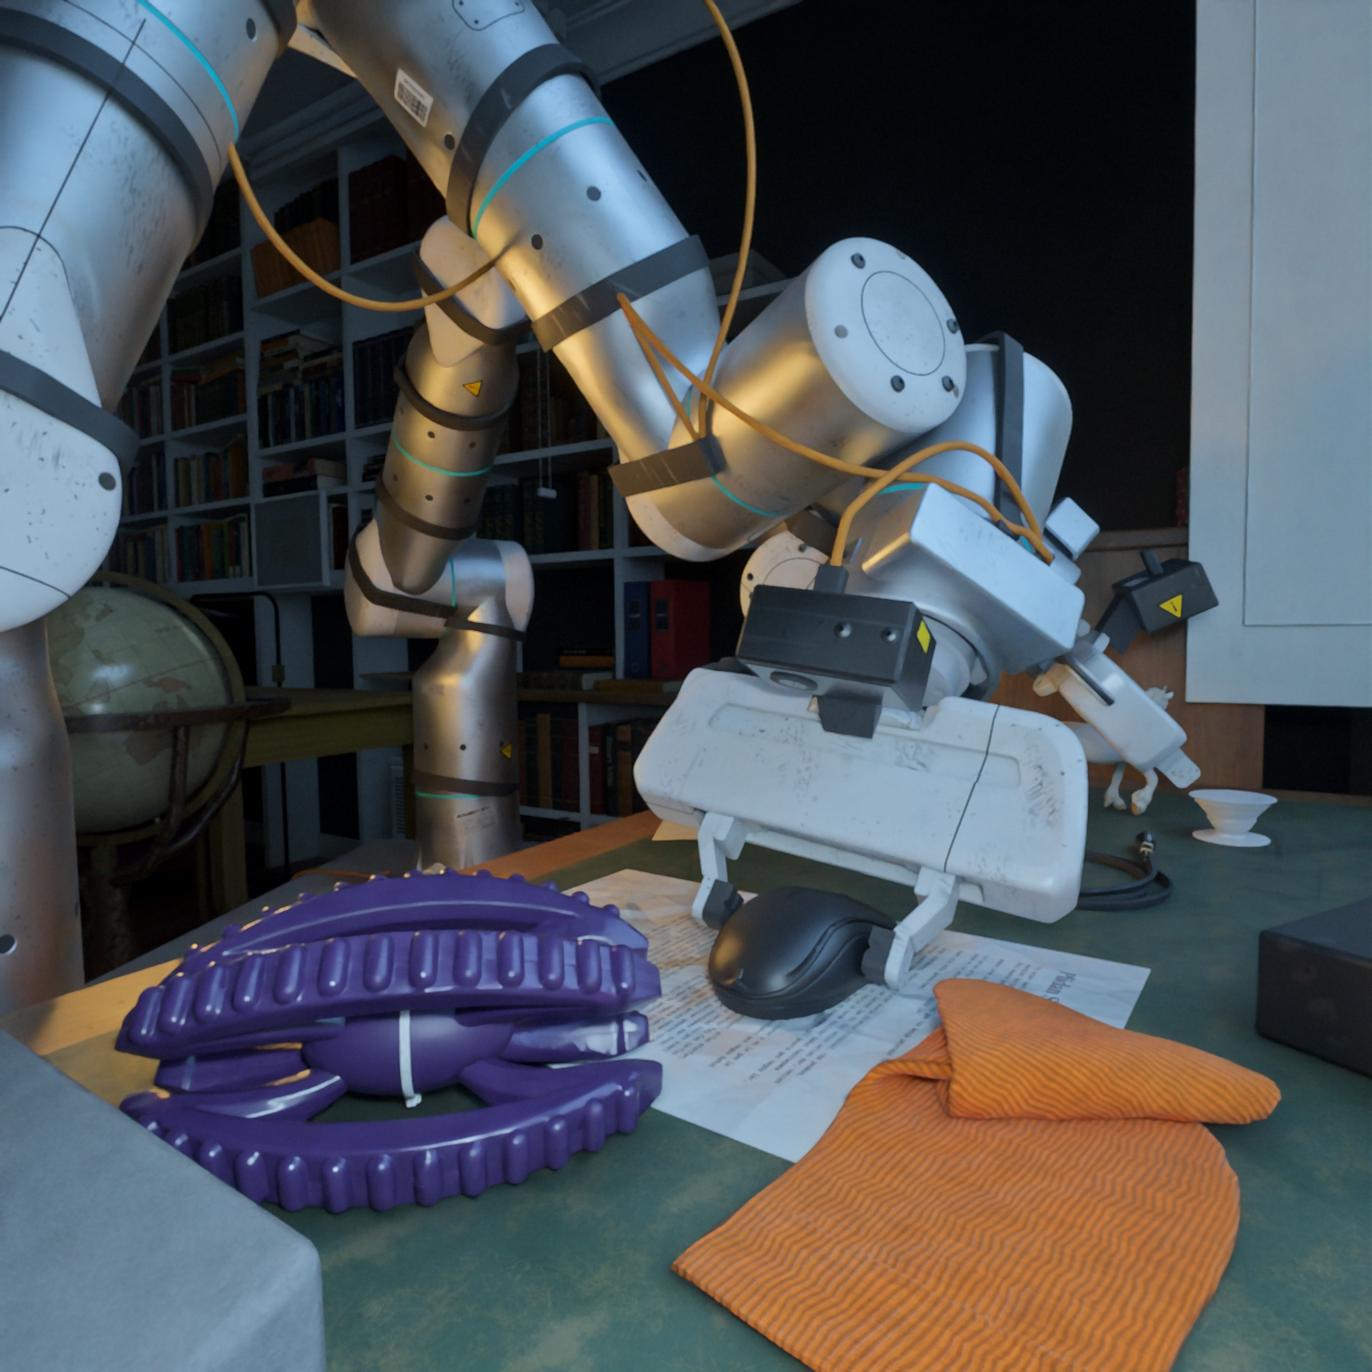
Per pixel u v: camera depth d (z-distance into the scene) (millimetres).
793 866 553
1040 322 2041
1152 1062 252
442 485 859
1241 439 755
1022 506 416
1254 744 865
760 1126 260
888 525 394
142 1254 109
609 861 570
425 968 224
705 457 474
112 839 1273
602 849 607
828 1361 171
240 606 3792
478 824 1012
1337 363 716
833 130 2275
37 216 313
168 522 3648
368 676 3036
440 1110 271
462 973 225
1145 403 1938
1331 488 723
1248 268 744
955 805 354
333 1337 182
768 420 437
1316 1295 190
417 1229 216
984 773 361
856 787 373
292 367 3179
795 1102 273
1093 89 1952
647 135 2573
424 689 1007
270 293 3216
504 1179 232
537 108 455
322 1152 219
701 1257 200
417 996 224
